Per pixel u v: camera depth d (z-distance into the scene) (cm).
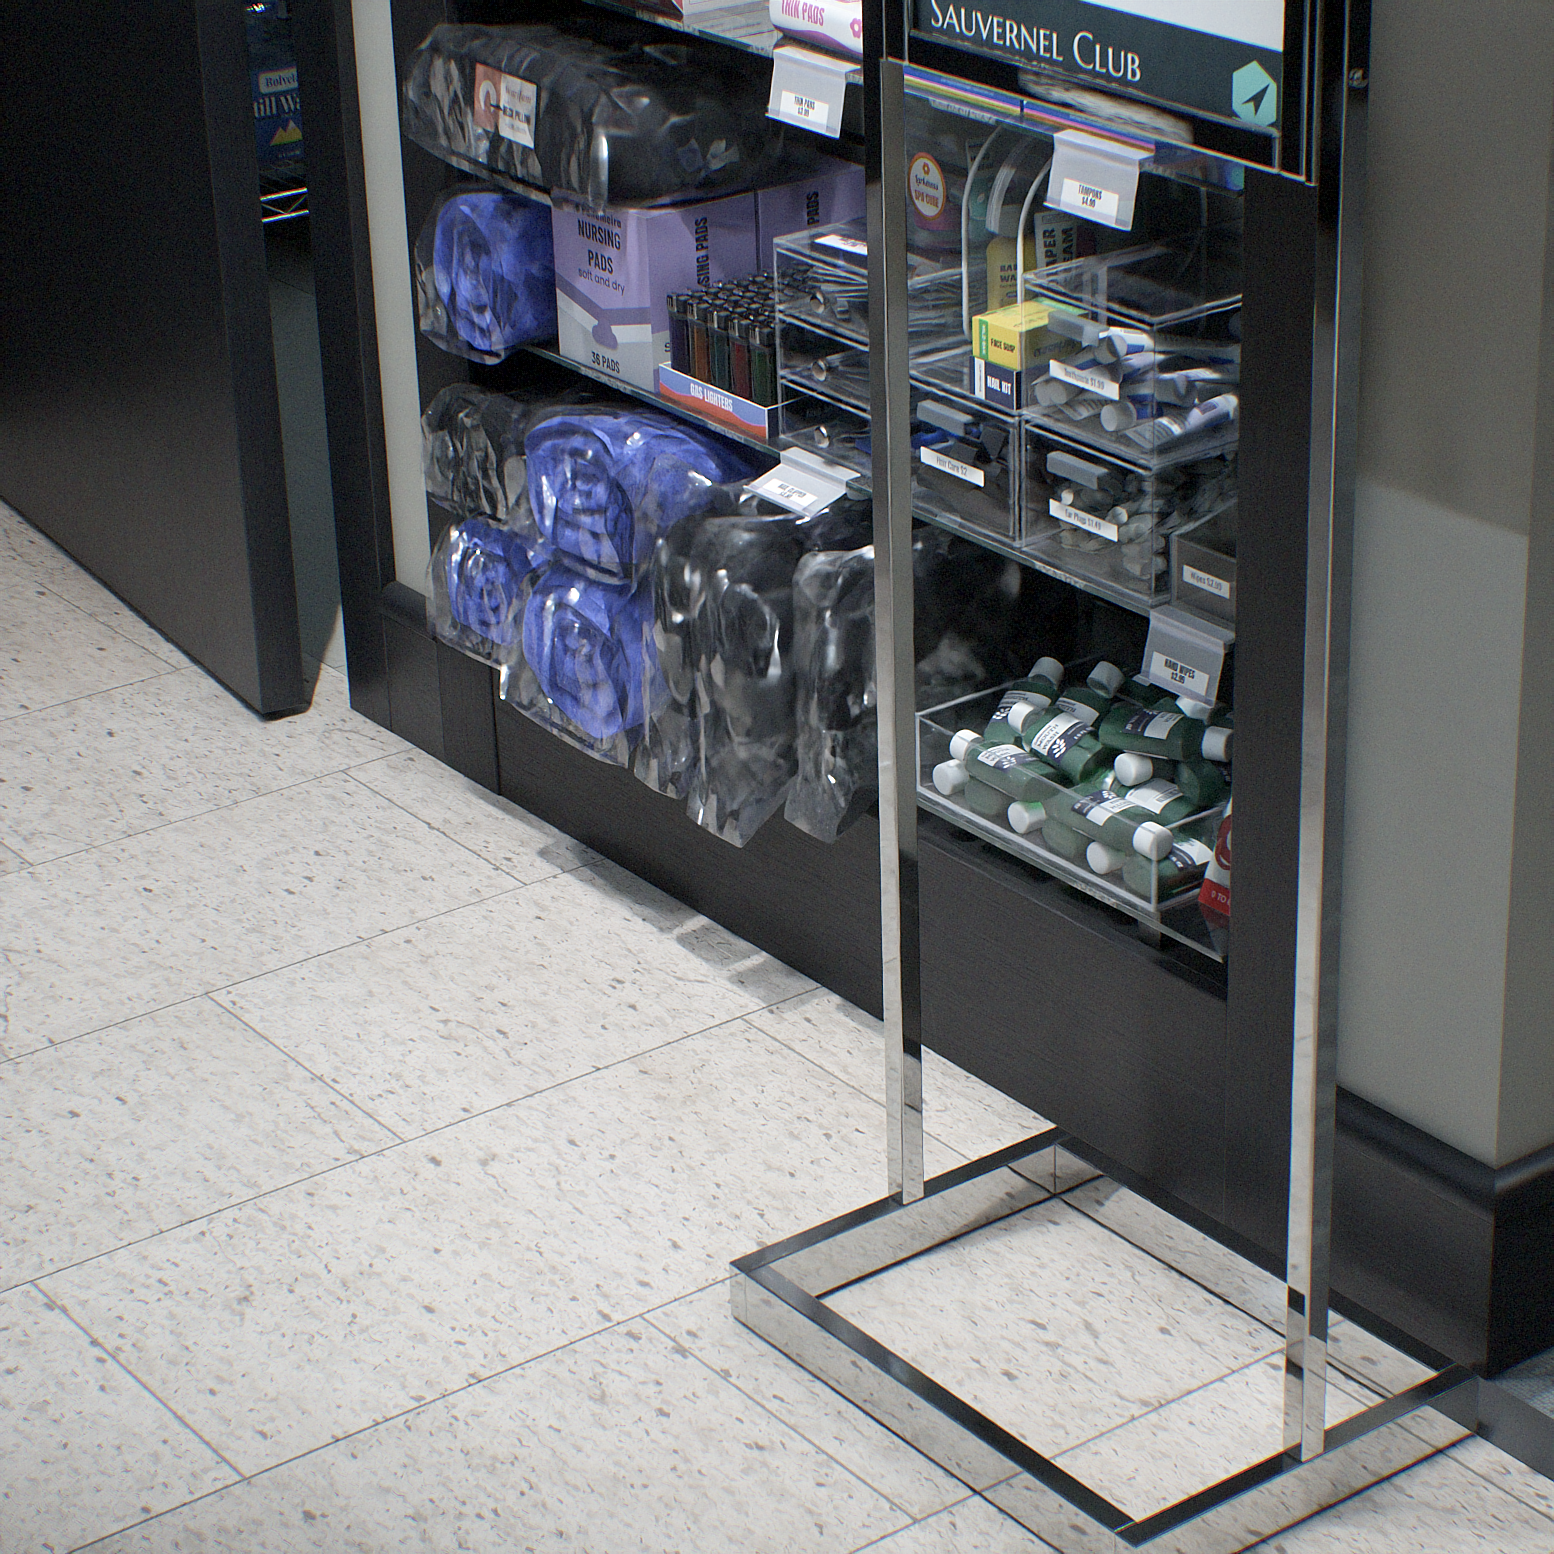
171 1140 285.1
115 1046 298.8
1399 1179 252.3
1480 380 228.5
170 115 338.2
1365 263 233.8
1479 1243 247.5
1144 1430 247.0
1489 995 242.8
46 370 386.2
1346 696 215.0
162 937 315.7
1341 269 203.8
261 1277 267.2
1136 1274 264.1
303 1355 258.0
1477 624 234.5
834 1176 277.4
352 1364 256.8
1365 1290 258.4
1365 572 241.4
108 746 351.5
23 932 317.3
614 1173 278.7
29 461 398.4
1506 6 218.7
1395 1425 239.8
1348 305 205.0
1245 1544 234.5
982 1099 286.9
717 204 298.7
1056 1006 278.8
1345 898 251.6
